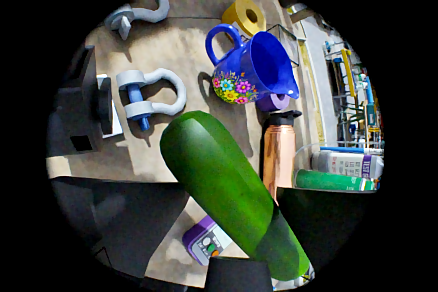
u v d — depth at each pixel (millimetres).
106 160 198
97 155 192
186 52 256
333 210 51
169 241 252
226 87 232
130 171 216
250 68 186
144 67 220
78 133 74
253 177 89
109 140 200
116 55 197
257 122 363
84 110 66
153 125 233
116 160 206
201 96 277
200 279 290
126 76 177
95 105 96
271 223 87
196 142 73
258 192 88
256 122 361
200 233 254
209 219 278
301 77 480
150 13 196
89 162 186
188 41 257
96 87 102
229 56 212
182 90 241
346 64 2438
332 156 472
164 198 77
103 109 89
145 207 62
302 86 484
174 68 246
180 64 252
